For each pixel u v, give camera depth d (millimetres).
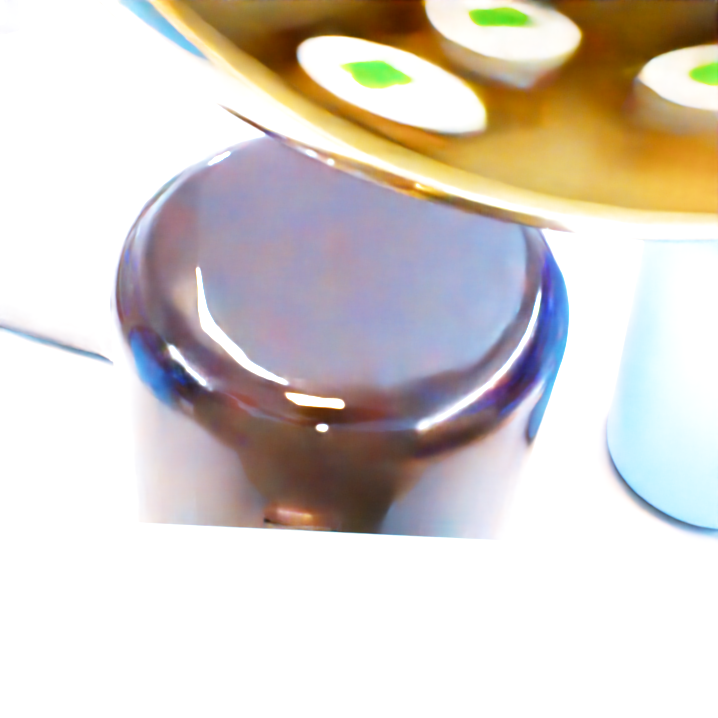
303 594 127
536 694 144
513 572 131
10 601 128
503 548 132
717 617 131
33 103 394
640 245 369
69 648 136
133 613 130
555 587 129
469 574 129
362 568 129
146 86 405
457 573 129
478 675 141
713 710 147
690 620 131
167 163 378
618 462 298
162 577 126
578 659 138
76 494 288
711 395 257
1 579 125
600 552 133
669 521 297
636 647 136
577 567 132
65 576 126
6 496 286
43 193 363
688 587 130
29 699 145
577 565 132
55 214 357
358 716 149
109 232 353
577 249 364
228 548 129
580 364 332
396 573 129
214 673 140
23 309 319
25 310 319
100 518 283
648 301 258
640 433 283
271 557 130
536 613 130
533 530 292
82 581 126
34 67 408
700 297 243
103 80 406
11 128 383
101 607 129
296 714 148
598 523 295
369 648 136
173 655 137
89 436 300
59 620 131
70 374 314
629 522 296
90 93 400
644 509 299
